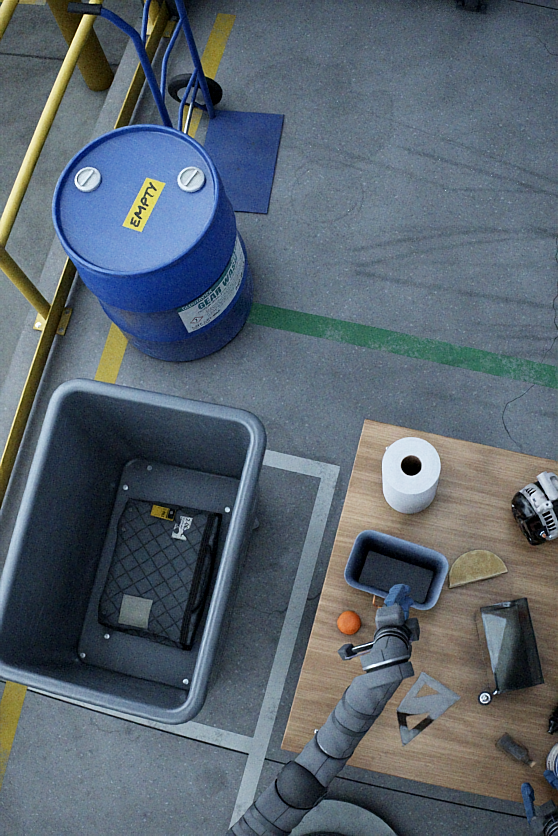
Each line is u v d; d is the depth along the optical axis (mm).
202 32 3886
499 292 3462
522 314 3432
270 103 3759
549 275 3460
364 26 3817
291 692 3174
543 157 3585
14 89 5275
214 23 3892
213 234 2862
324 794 1891
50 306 3505
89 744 3190
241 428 2729
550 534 2259
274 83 3782
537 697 2276
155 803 3117
